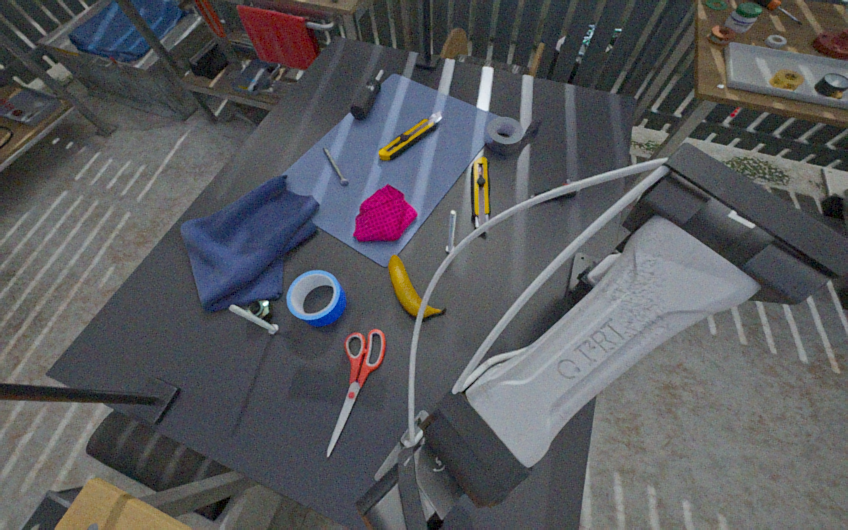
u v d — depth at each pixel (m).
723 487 1.147
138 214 1.743
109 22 1.904
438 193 0.719
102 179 1.861
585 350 0.199
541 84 0.884
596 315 0.199
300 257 0.658
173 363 0.567
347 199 0.717
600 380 0.197
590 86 1.934
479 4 1.572
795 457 1.183
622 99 0.850
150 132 2.028
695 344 1.372
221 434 0.516
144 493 1.176
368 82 0.839
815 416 1.241
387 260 0.646
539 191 0.720
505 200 0.711
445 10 1.649
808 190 1.720
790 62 0.945
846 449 1.191
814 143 1.569
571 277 0.614
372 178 0.743
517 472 0.213
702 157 0.172
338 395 0.538
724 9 1.082
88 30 1.855
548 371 0.208
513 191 0.722
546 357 0.211
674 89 1.593
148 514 0.496
